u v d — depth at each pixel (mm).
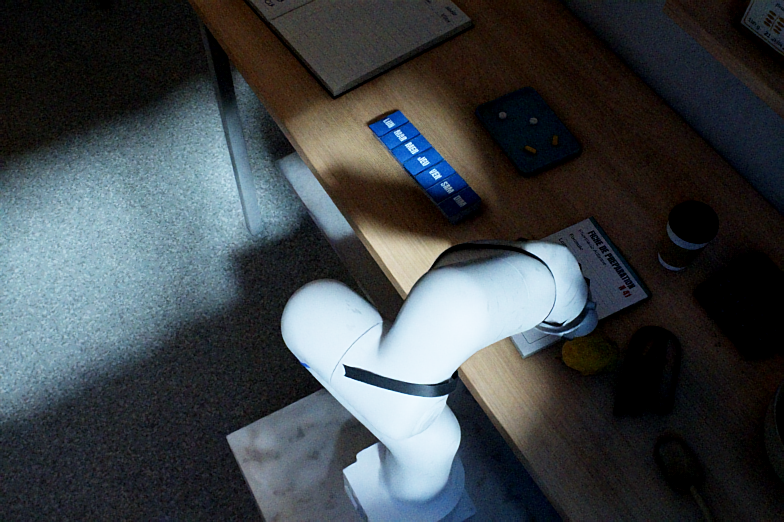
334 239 2004
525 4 1491
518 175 1292
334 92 1357
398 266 1201
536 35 1451
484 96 1375
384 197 1264
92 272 2194
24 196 2313
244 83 2551
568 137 1328
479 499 1132
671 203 1272
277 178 2368
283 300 2166
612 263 1201
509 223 1245
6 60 2573
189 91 2528
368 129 1332
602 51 1435
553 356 1134
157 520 1868
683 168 1308
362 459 1080
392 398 701
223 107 1824
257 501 1123
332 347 726
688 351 1144
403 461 914
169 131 2446
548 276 805
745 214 1265
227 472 1929
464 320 676
